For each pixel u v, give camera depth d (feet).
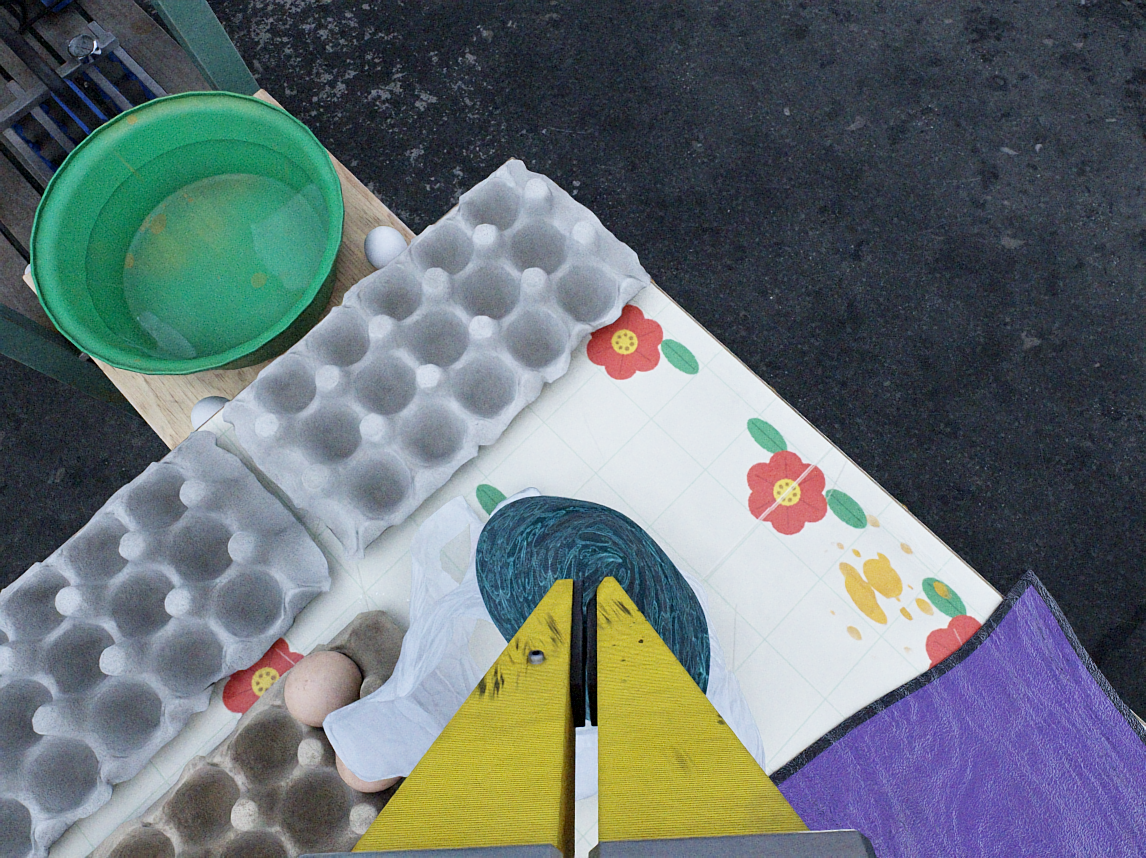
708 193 4.553
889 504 1.767
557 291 1.834
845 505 1.769
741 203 4.531
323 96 4.788
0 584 4.060
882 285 4.377
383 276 1.868
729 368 1.860
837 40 4.805
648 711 0.393
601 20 4.885
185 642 1.682
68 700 1.569
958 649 1.678
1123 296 4.326
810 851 0.288
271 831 1.529
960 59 4.749
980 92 4.686
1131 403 4.168
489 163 4.639
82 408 4.300
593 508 0.807
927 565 1.730
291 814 1.565
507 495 1.793
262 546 1.636
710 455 1.806
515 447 1.822
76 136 3.904
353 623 1.653
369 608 1.734
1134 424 4.138
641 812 0.328
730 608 1.716
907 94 4.694
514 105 4.739
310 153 2.560
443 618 1.297
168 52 4.022
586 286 1.890
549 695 0.412
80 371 3.668
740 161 4.603
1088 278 4.359
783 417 1.825
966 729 1.636
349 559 1.707
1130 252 4.394
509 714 0.399
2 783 1.518
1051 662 1.664
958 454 4.118
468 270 1.840
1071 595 3.919
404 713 1.523
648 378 1.858
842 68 4.752
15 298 3.680
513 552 0.882
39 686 1.668
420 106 4.753
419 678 1.315
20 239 3.761
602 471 1.802
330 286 2.713
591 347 1.882
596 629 0.486
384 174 4.636
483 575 1.018
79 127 3.917
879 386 4.225
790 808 0.324
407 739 1.487
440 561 1.757
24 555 4.096
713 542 1.754
